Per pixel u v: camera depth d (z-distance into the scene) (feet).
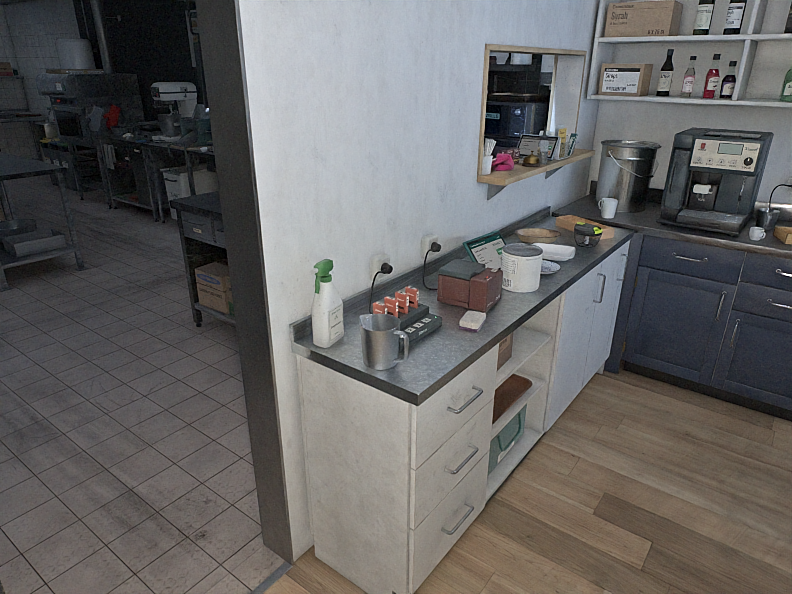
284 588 6.292
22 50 27.904
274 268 5.218
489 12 7.136
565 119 10.532
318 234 5.587
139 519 7.227
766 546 6.900
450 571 6.521
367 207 6.109
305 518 6.600
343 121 5.479
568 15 9.078
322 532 6.422
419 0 5.960
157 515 7.294
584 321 8.549
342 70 5.300
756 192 9.557
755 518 7.327
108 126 21.681
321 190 5.468
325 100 5.218
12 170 14.352
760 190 10.066
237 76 4.455
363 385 5.129
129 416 9.333
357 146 5.734
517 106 10.553
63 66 23.018
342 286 6.095
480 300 6.230
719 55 9.053
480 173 7.912
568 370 8.498
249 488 7.771
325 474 5.996
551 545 6.887
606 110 11.241
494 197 8.534
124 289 14.572
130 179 22.743
